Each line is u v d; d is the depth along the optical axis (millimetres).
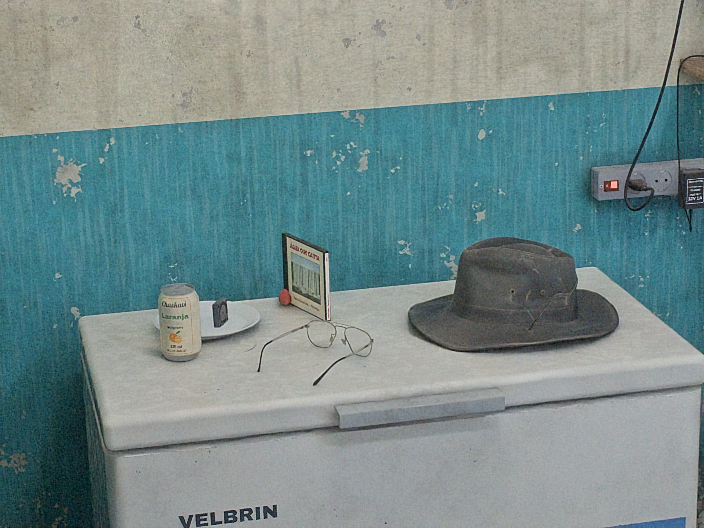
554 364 2788
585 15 3210
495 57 3195
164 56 3061
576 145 3279
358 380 2745
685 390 2834
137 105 3075
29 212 3087
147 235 3146
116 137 3083
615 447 2824
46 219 3097
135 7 3026
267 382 2748
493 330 2886
